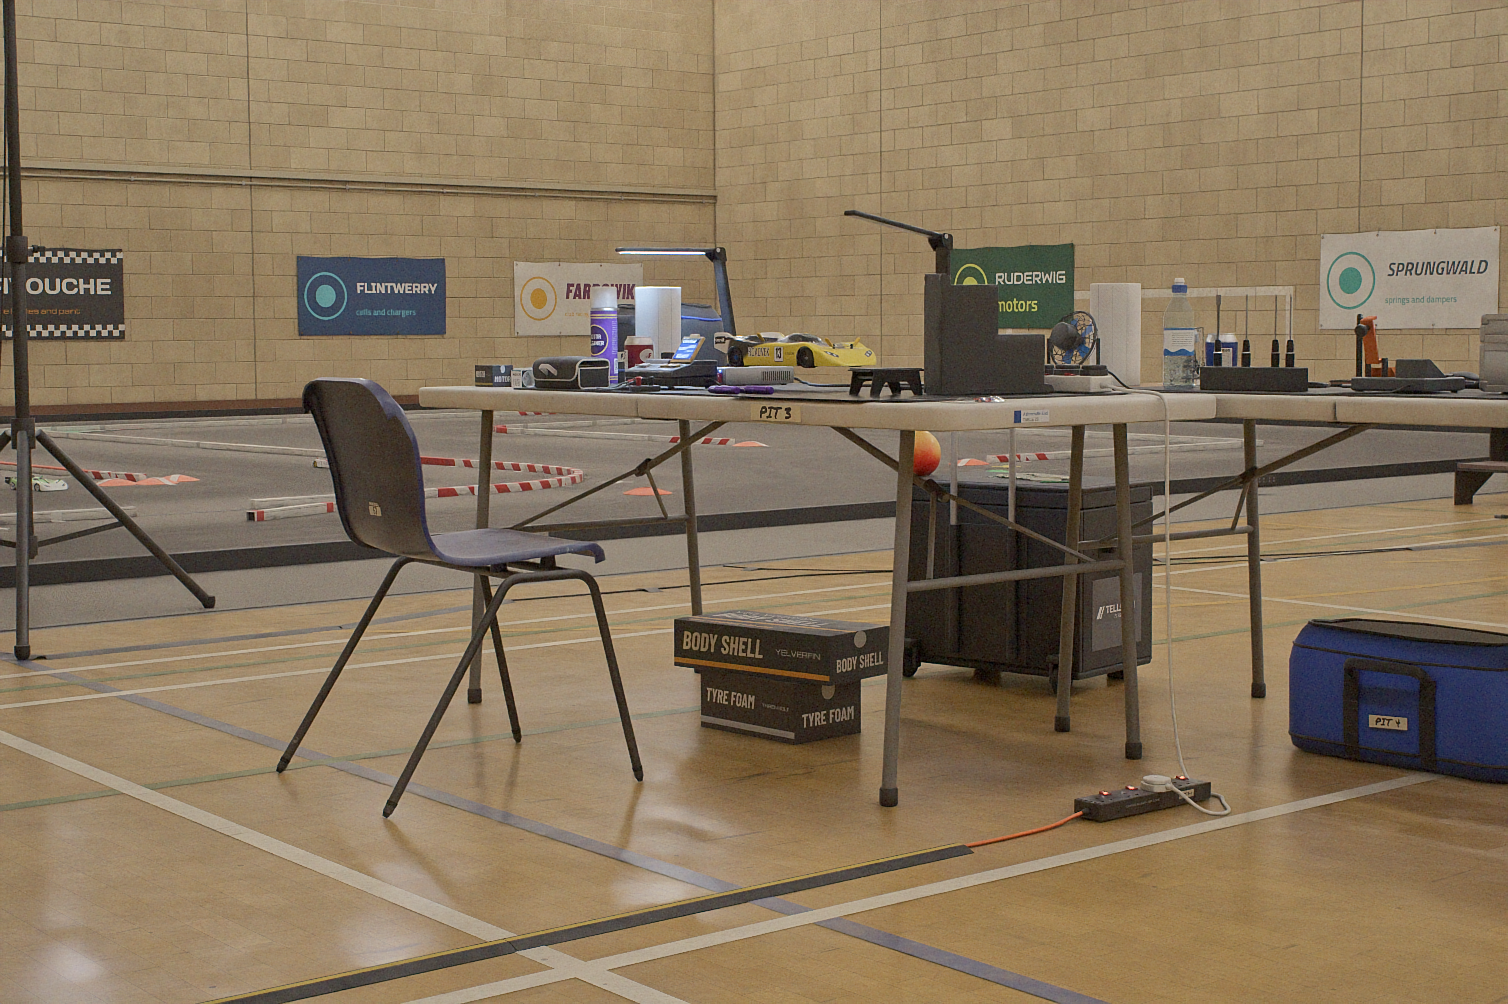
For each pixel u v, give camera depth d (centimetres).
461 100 2407.6
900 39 2364.8
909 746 454.6
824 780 421.0
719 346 461.9
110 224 2165.3
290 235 2288.3
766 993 286.7
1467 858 356.5
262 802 404.7
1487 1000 281.8
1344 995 284.2
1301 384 426.7
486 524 509.5
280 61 2269.4
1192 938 311.1
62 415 2105.7
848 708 467.2
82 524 984.6
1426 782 415.6
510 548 422.4
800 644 457.1
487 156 2432.9
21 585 595.5
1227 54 2020.1
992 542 527.1
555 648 597.0
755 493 1142.2
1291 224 1974.1
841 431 453.2
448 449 1578.9
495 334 2452.9
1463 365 1843.6
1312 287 1960.0
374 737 468.5
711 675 475.1
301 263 2296.1
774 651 461.8
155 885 344.6
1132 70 2110.8
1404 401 393.7
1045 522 517.4
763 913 325.8
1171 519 974.1
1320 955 302.3
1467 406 383.5
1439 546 847.2
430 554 404.4
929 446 546.1
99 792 413.9
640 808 397.6
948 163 2317.2
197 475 1313.0
